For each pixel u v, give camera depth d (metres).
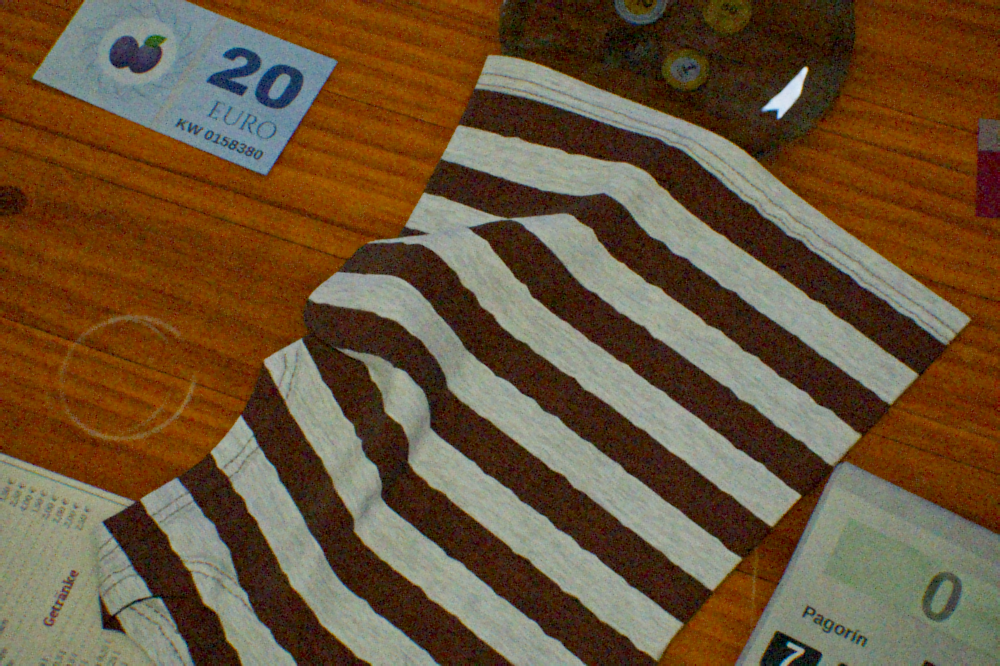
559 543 1.138
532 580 1.130
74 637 1.117
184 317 1.204
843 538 1.104
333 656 1.118
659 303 1.192
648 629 1.116
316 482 1.156
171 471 1.166
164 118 1.256
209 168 1.242
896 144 1.230
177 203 1.233
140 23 1.283
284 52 1.271
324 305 1.181
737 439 1.158
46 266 1.220
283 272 1.213
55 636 1.118
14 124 1.259
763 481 1.148
